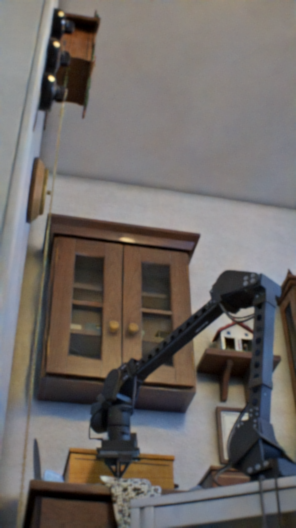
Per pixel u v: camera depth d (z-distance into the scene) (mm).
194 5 2202
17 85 834
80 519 1495
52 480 1569
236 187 2855
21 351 2229
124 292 2264
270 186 2852
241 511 1012
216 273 2628
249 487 1029
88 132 2615
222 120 2579
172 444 2134
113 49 2330
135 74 2413
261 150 2698
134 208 2753
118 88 2459
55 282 2229
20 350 2230
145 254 2390
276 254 2763
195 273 2605
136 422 2157
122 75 2415
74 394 2105
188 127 2604
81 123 2581
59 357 2055
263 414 1317
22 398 2123
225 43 2317
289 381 2382
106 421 1673
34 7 956
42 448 2033
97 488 1530
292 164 2757
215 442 2171
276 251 2774
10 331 1554
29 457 2005
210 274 2618
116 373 1682
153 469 1706
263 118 2573
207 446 2156
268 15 2232
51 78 1044
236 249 2732
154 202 2799
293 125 2600
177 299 2294
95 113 2545
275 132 2626
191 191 2870
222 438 2161
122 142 2657
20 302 2349
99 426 1676
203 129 2612
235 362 2273
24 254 2214
